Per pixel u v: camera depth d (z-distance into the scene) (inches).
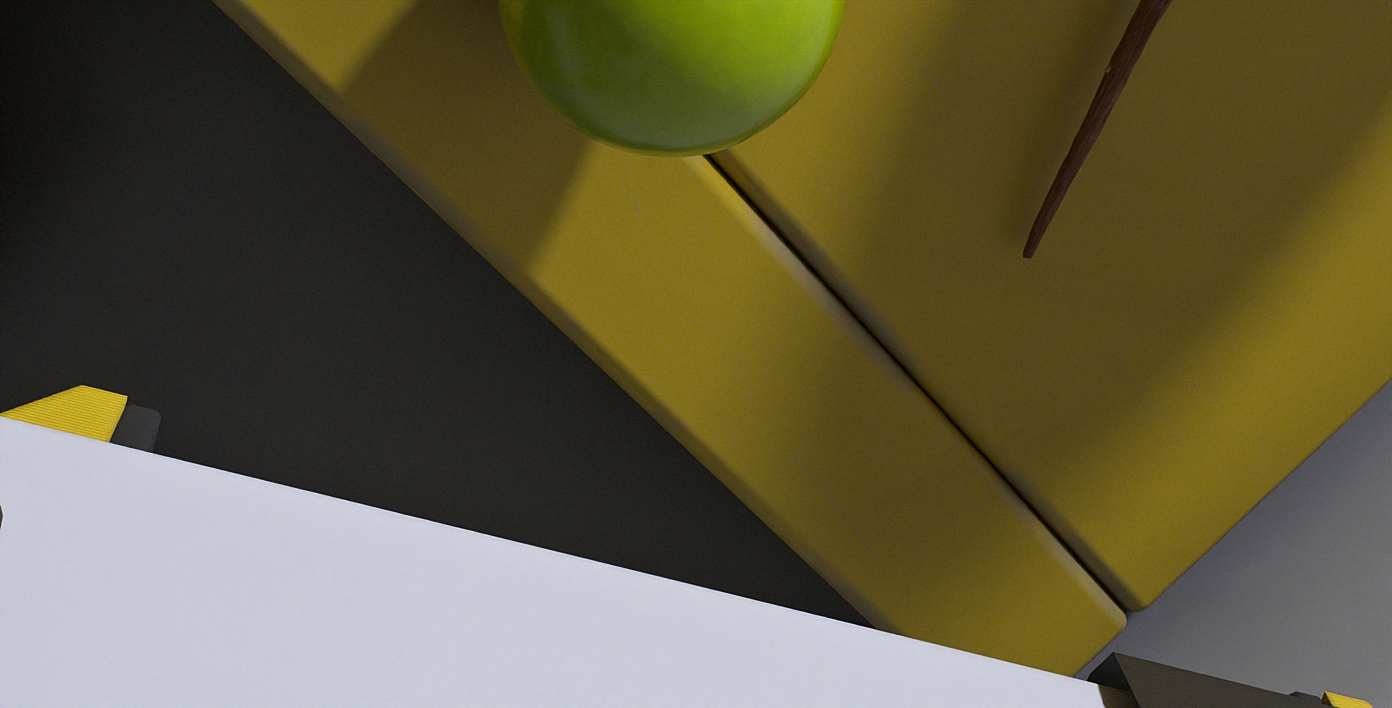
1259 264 15.78
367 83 12.50
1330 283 16.14
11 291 25.84
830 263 14.33
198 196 25.07
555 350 21.50
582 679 3.10
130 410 6.02
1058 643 16.68
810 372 14.64
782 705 3.18
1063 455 15.85
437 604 3.17
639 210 13.57
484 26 12.63
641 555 19.88
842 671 3.31
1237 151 15.24
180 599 3.01
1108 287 15.33
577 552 20.23
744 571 19.29
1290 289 16.01
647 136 11.75
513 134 13.01
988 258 14.80
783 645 3.33
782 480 14.95
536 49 11.68
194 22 26.61
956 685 3.36
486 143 12.96
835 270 14.37
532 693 3.03
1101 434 15.91
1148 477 16.28
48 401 5.91
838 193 14.10
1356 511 16.96
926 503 15.54
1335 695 6.38
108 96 26.72
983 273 14.84
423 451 21.68
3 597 2.90
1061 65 14.34
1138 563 16.64
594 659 3.15
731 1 11.34
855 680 3.30
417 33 12.49
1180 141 15.00
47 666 2.79
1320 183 15.67
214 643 2.94
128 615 2.94
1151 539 16.58
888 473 15.29
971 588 16.08
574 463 20.73
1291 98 15.22
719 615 3.36
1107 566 16.53
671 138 11.75
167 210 25.21
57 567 3.00
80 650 2.84
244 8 12.05
